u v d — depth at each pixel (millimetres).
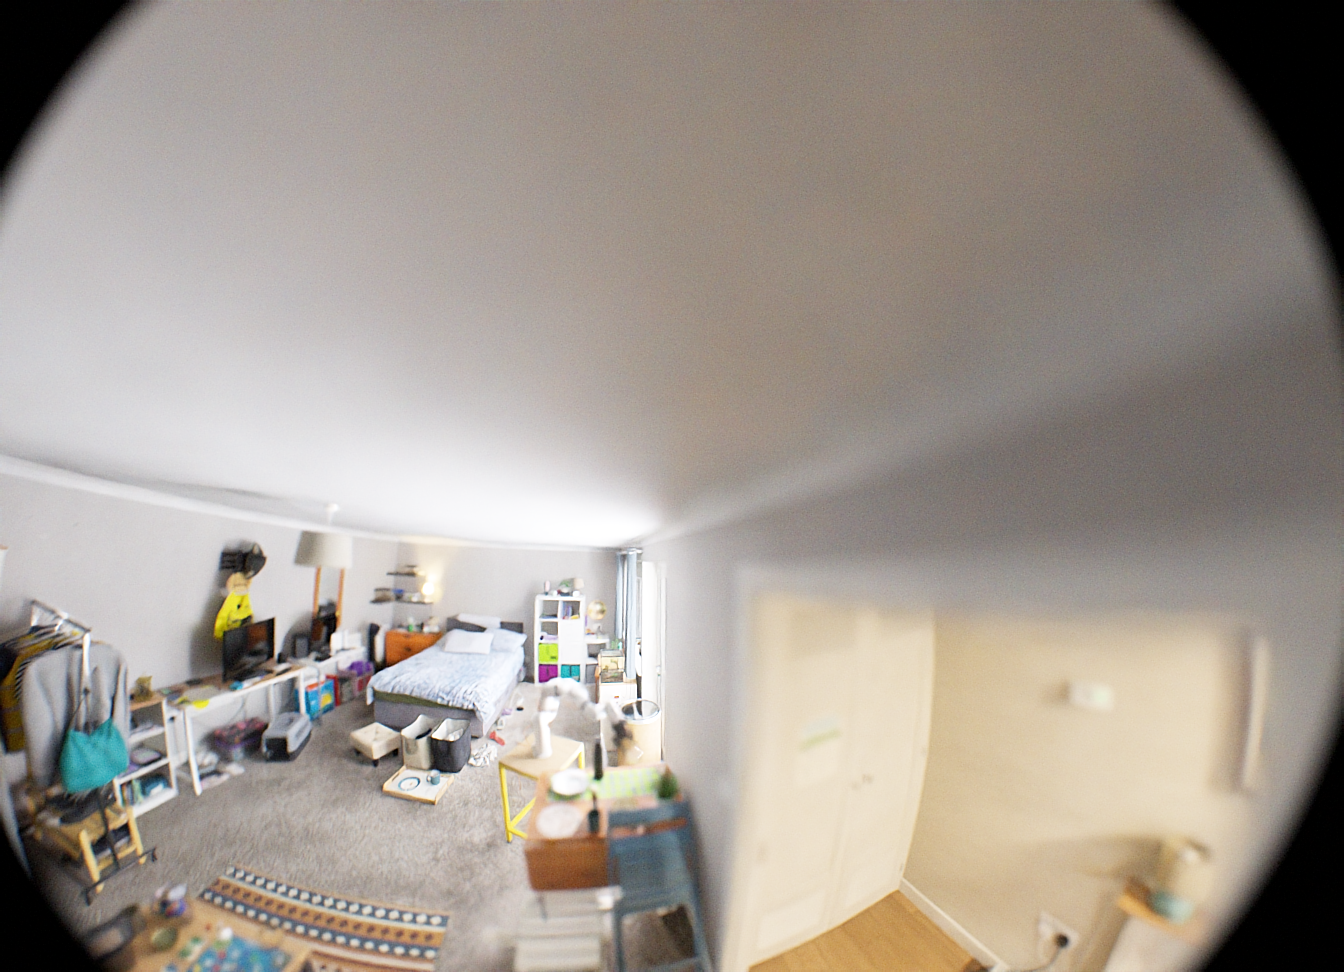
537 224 153
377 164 89
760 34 52
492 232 153
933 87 52
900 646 1010
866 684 938
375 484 816
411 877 805
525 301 220
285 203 85
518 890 908
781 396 375
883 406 355
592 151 110
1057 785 396
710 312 240
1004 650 742
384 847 923
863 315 219
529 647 4330
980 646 842
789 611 933
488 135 93
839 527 507
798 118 86
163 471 483
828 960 495
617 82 76
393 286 177
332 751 1538
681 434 511
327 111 53
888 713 940
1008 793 537
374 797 1265
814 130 90
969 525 272
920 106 62
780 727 836
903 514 372
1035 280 126
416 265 165
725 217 151
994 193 86
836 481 511
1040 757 489
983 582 240
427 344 255
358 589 3185
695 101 85
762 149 105
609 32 54
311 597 2361
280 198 80
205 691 896
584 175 124
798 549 626
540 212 144
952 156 78
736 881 593
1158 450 86
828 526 537
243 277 114
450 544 4390
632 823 926
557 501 1104
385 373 288
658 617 2666
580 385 359
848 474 480
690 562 1393
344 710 2170
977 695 800
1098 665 413
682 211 148
